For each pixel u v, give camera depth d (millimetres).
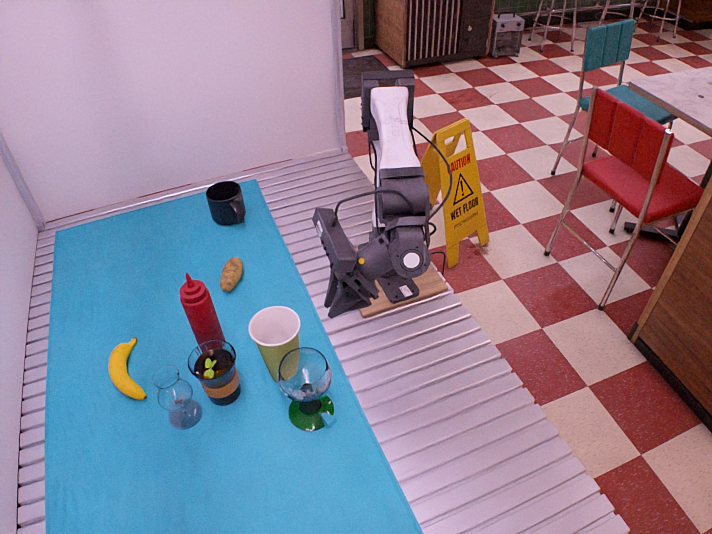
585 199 2667
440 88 3697
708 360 1612
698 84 2007
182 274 1182
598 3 4770
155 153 1358
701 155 3000
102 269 1202
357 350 1013
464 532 763
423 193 771
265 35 1268
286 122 1456
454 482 814
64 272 1197
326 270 1182
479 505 782
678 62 4143
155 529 759
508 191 2728
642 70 3982
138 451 857
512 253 2367
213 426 894
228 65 1282
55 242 1283
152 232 1300
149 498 796
